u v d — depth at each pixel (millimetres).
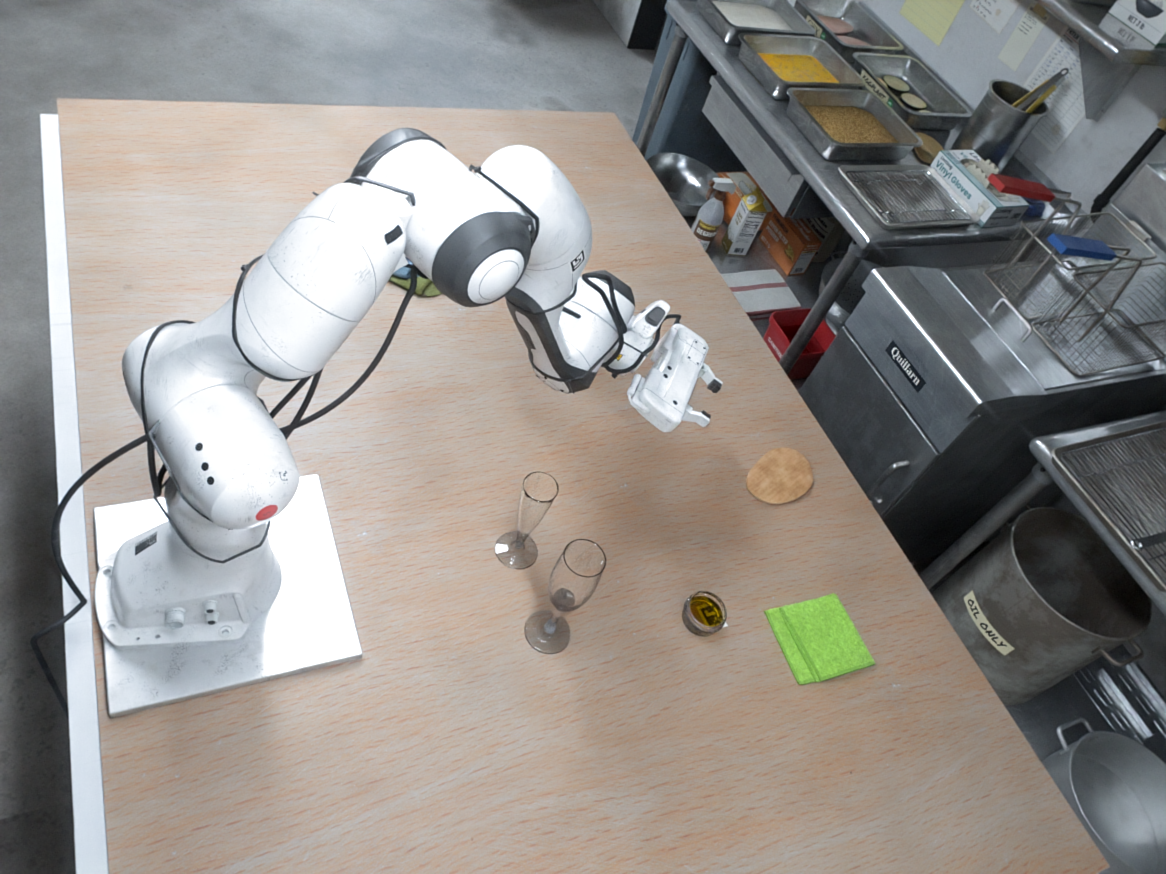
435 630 1196
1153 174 1966
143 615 1049
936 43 2690
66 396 1284
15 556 1948
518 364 1561
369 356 1482
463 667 1173
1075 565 2085
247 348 821
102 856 936
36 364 2280
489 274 836
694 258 1906
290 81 3393
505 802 1076
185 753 1018
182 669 1063
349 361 1464
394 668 1147
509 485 1385
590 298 1201
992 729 1328
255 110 1837
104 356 1343
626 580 1328
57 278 1420
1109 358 1849
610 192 1985
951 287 1961
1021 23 2430
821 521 1509
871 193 2134
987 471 2046
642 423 1548
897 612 1424
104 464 876
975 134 2361
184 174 1653
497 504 1356
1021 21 2429
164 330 897
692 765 1168
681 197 3122
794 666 1302
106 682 1032
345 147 1836
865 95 2405
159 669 1056
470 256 819
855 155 2235
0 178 2669
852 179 2196
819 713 1268
